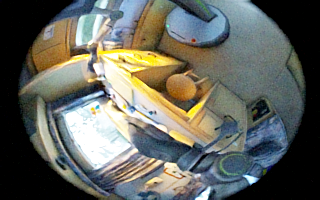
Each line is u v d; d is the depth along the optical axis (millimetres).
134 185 236
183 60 968
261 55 360
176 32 586
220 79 797
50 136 172
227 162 59
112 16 266
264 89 472
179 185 283
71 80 519
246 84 614
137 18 527
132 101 430
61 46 398
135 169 356
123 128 617
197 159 91
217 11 245
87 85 709
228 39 512
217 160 72
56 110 377
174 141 140
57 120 376
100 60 556
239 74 629
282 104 294
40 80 202
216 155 88
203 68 866
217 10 236
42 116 191
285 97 251
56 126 337
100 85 858
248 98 645
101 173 205
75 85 588
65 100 506
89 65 489
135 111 472
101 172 213
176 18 484
